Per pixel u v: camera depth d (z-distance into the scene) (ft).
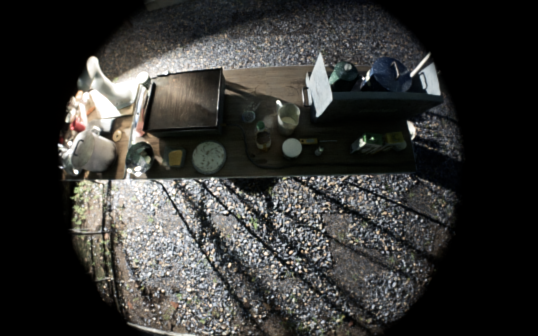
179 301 5.246
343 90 2.971
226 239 5.551
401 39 6.762
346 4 7.348
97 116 4.034
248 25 7.322
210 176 3.489
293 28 7.150
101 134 3.837
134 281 5.461
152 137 3.764
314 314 4.934
